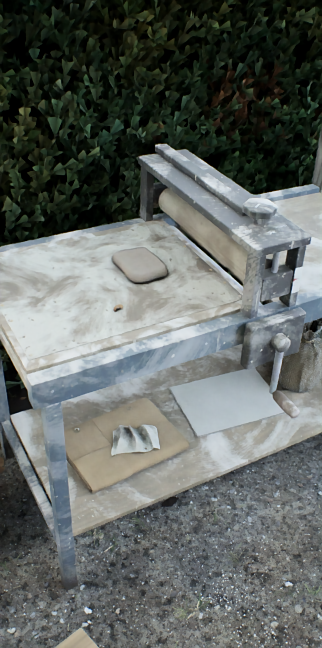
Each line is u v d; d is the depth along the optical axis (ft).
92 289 5.485
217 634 5.828
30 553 6.405
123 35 6.237
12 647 5.588
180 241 6.281
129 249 5.947
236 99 7.504
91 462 6.405
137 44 6.416
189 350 5.140
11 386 8.140
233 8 6.969
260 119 7.594
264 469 7.546
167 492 6.330
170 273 5.779
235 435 7.037
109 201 7.315
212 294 5.540
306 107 8.022
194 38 6.707
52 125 6.370
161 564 6.410
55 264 5.783
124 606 6.002
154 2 6.263
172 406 7.353
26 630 5.731
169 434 6.806
